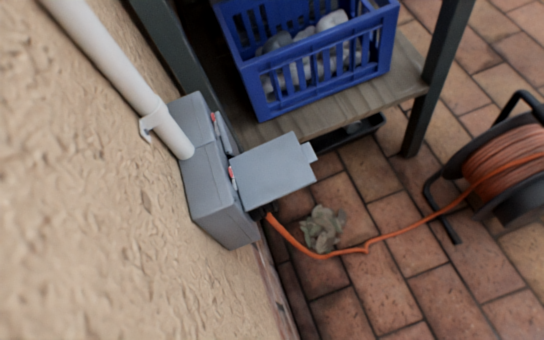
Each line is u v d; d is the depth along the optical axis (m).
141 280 0.177
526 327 0.711
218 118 0.399
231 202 0.302
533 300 0.731
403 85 0.695
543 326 0.707
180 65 0.444
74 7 0.187
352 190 0.930
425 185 0.869
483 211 0.675
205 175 0.321
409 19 1.182
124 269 0.165
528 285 0.747
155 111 0.268
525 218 0.675
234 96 0.773
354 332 0.770
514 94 0.617
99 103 0.212
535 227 0.797
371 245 0.851
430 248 0.820
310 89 0.681
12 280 0.102
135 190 0.214
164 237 0.230
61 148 0.153
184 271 0.241
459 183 0.880
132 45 0.342
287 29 0.767
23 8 0.168
